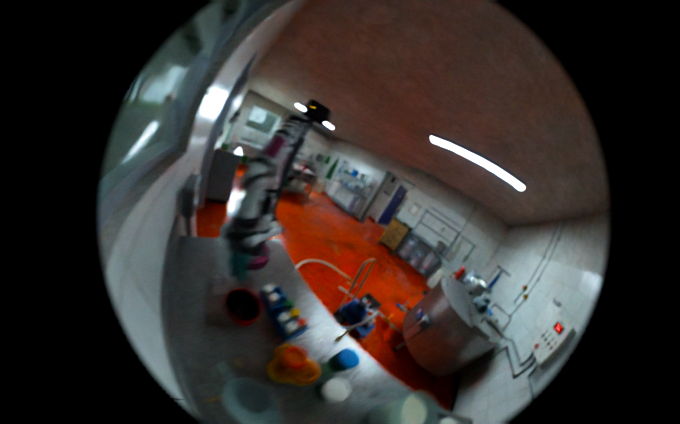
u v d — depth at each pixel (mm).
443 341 836
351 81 1437
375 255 3486
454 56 424
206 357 114
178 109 156
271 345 286
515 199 1421
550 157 373
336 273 2177
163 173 146
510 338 553
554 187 487
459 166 2149
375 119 2417
